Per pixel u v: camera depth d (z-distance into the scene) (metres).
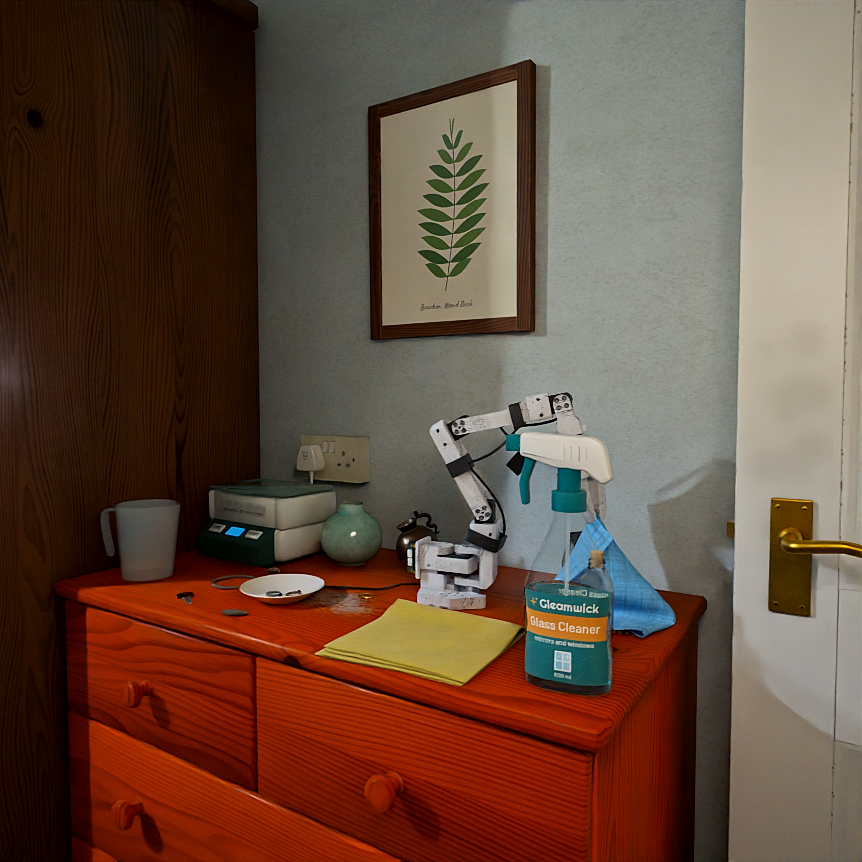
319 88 1.319
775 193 0.753
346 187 1.292
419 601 0.905
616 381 1.024
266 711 0.791
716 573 0.957
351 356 1.302
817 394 0.740
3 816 1.007
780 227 0.752
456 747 0.649
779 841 0.777
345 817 0.730
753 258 0.767
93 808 1.001
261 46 1.399
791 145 0.743
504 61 1.103
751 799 0.791
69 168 1.066
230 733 0.827
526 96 1.058
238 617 0.856
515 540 1.127
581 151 1.039
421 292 1.190
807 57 0.732
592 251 1.036
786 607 0.759
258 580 0.969
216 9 1.297
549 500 1.091
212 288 1.303
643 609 0.838
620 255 1.013
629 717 0.677
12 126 0.994
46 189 1.037
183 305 1.249
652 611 0.835
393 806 0.666
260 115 1.409
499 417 0.877
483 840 0.637
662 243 0.979
